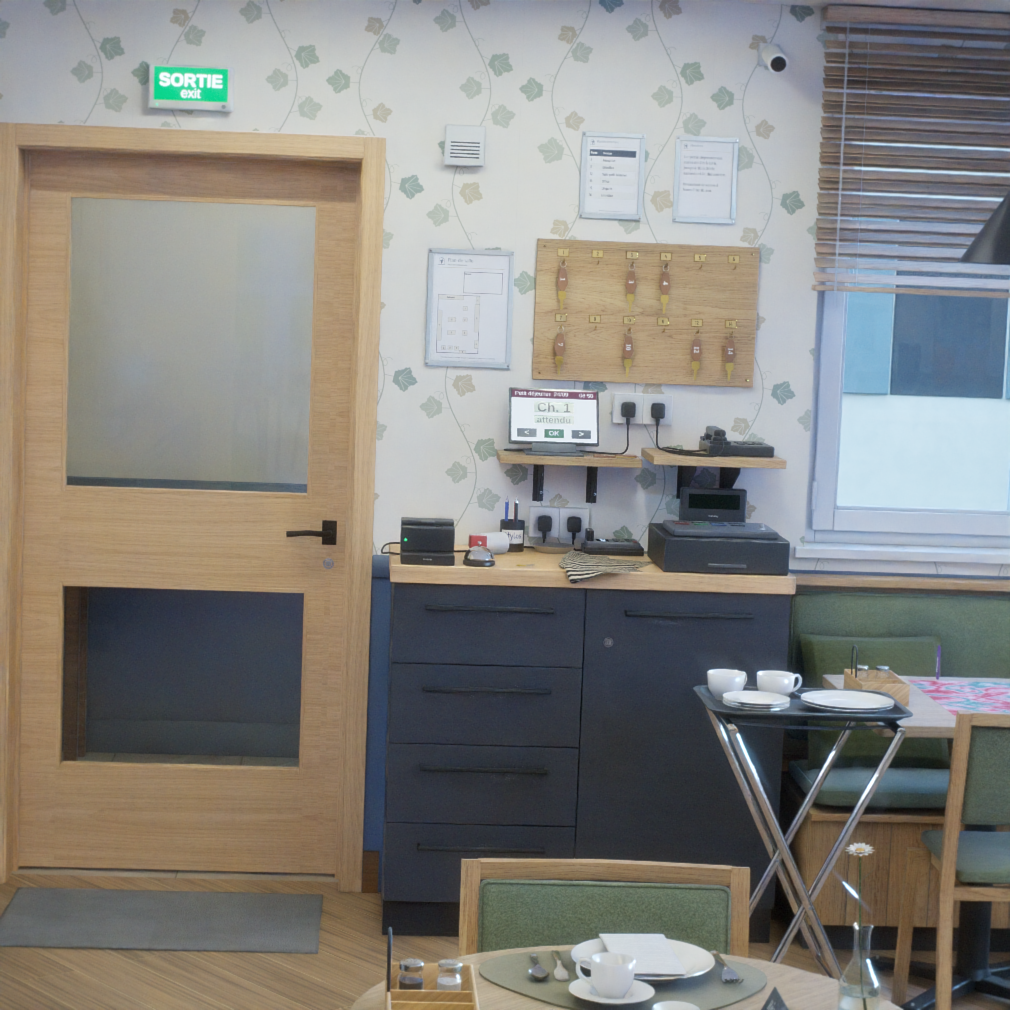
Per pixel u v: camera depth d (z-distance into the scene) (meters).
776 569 6.021
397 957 5.919
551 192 6.362
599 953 3.218
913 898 5.585
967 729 5.110
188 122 6.284
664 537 6.011
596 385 6.425
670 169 6.375
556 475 6.444
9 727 6.456
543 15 6.310
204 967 5.768
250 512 6.566
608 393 6.429
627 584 5.984
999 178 6.372
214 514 6.560
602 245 6.368
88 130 6.259
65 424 6.508
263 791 6.652
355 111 6.308
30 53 6.240
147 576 6.567
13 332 6.316
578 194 6.367
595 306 6.384
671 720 6.051
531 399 6.363
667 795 6.071
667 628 6.025
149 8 6.247
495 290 6.377
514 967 3.344
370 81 6.302
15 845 6.592
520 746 6.040
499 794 6.044
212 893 6.426
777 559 6.019
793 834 5.453
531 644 6.008
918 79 6.315
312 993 5.595
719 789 6.078
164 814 6.642
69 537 6.543
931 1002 5.595
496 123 6.334
